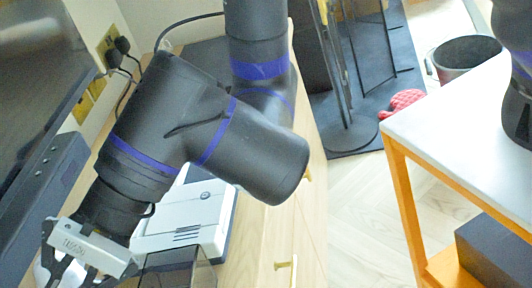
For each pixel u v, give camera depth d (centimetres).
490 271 104.6
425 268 117.7
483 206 81.1
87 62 105.7
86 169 117.5
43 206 92.5
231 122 67.9
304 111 154.7
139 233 87.1
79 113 126.3
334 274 151.8
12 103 83.1
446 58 192.0
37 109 88.5
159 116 65.6
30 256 87.2
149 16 157.5
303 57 219.5
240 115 69.0
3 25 84.6
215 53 134.5
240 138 68.0
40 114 89.0
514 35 55.2
